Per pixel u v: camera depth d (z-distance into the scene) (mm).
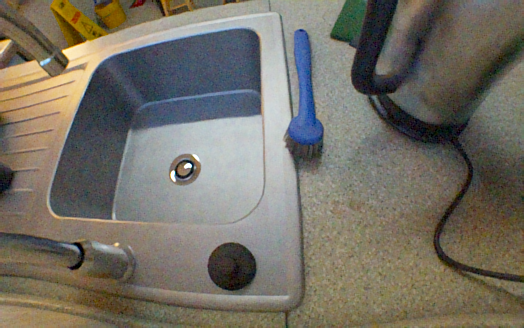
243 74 545
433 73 207
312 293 235
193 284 254
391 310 211
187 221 468
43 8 1745
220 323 233
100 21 2332
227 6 484
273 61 381
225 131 545
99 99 487
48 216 321
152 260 272
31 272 281
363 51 202
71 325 188
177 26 472
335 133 312
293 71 369
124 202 506
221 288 243
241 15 452
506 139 266
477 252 217
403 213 254
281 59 378
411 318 203
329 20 416
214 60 510
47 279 274
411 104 254
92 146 461
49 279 273
